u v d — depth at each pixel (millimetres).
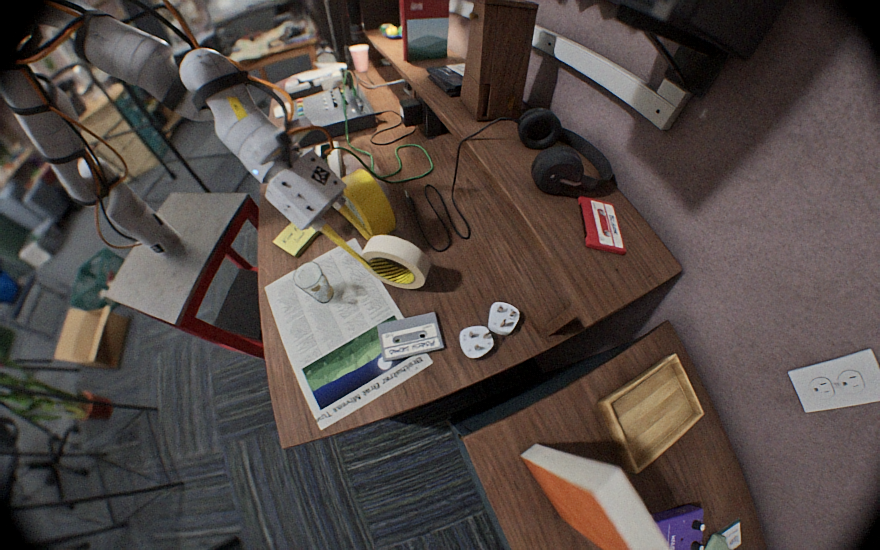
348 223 525
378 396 376
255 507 775
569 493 183
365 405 369
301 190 309
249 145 263
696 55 193
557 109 477
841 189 107
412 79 577
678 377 326
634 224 367
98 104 1057
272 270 468
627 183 398
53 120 141
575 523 209
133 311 1126
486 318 440
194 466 810
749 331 252
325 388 376
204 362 1042
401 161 622
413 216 537
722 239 267
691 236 315
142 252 545
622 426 300
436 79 545
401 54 688
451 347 416
